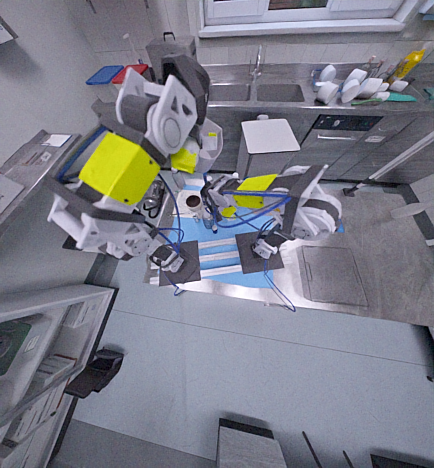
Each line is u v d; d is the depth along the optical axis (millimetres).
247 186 228
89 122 1170
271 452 750
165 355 1106
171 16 917
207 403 976
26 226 866
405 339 1058
